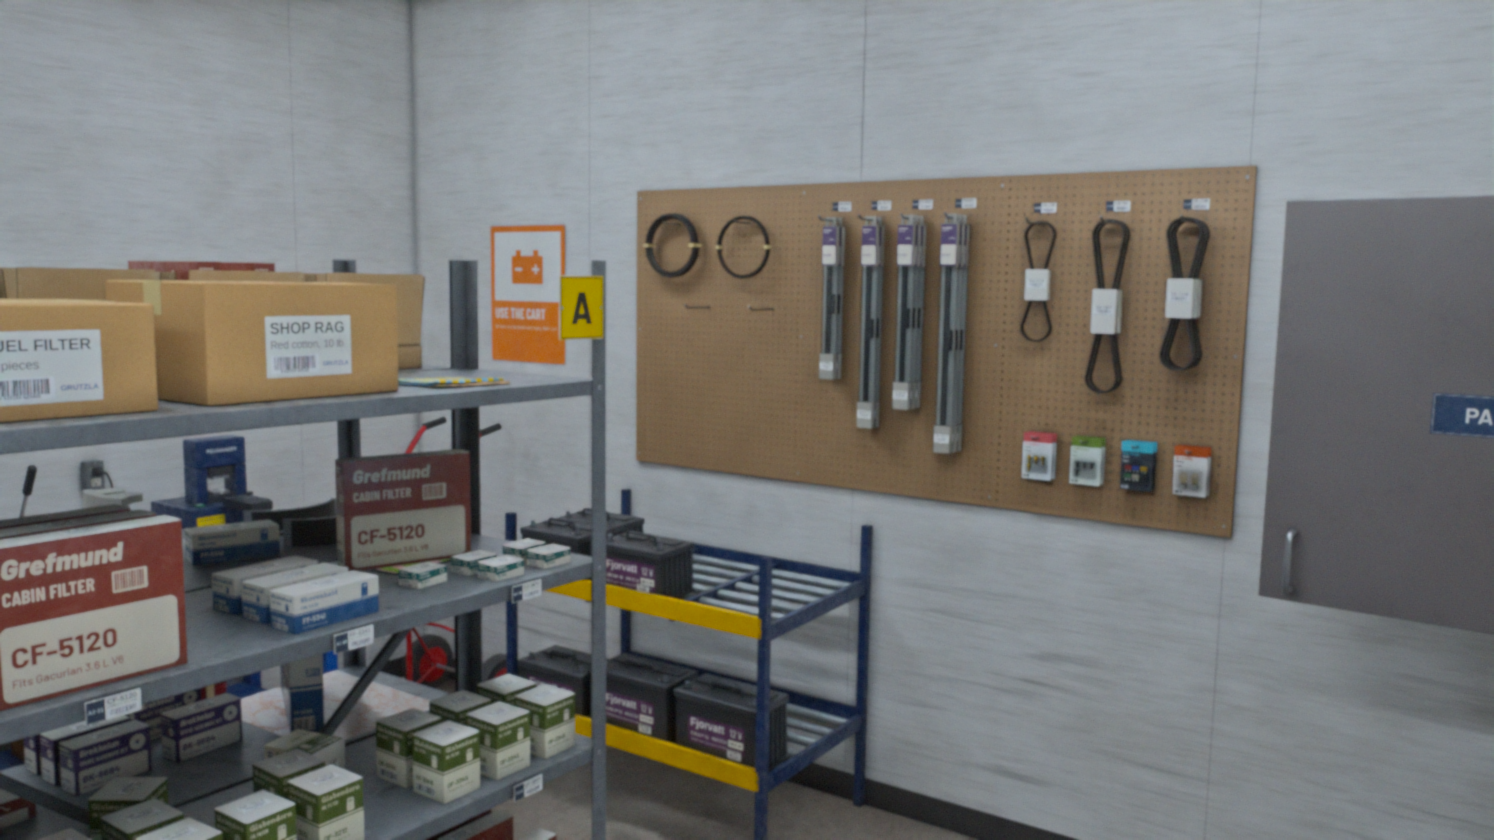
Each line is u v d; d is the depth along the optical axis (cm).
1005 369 365.8
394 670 531.7
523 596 215.8
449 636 533.1
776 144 408.5
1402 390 263.2
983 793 385.7
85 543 154.7
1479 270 252.4
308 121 473.1
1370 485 268.9
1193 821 346.9
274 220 464.6
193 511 406.2
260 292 175.9
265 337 177.2
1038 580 367.8
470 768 214.1
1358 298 266.9
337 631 184.3
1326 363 272.1
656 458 450.7
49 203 396.2
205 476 415.1
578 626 485.5
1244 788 337.6
